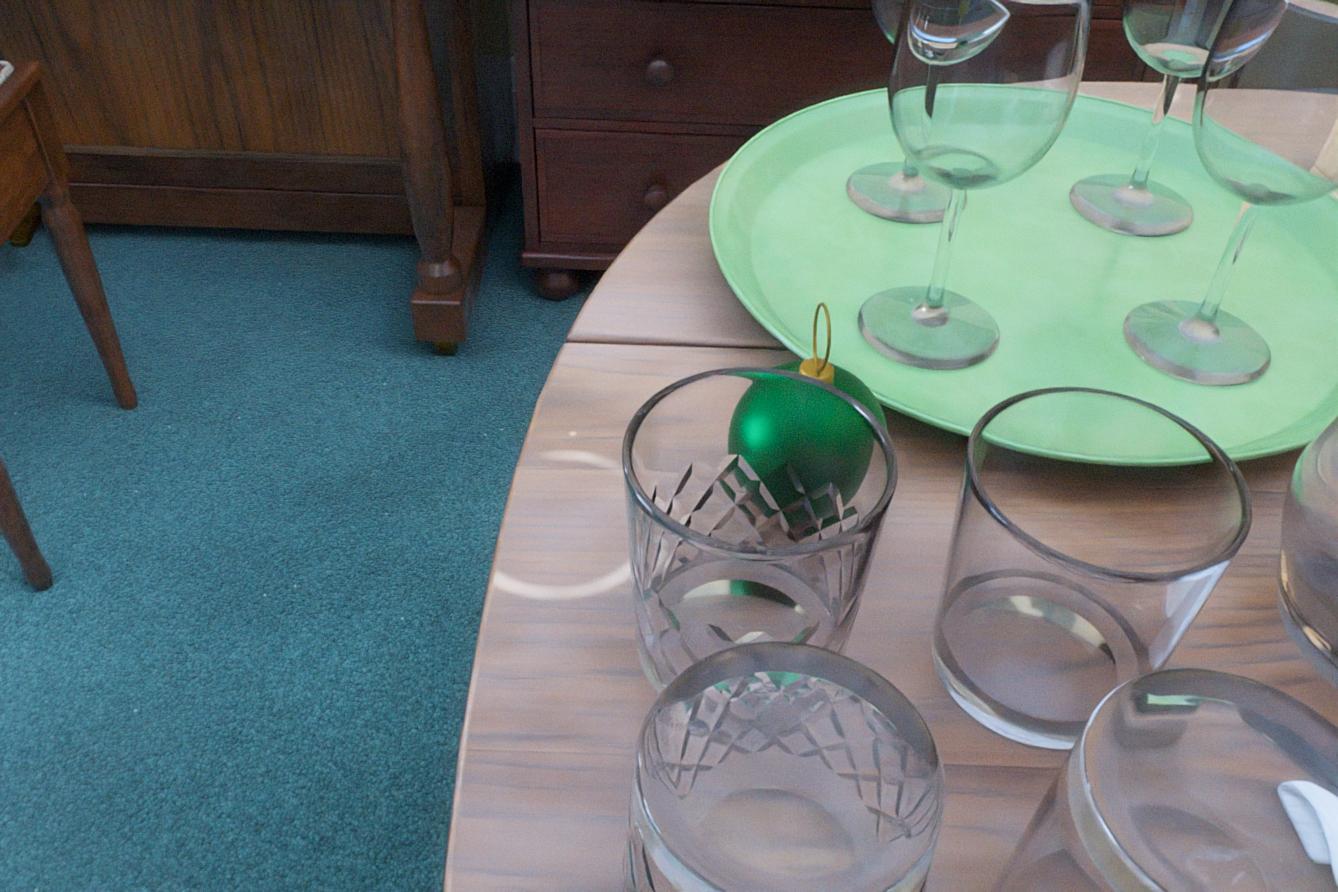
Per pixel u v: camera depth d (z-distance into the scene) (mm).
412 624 1309
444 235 1535
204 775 1159
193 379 1616
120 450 1504
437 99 1422
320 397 1597
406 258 1859
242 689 1236
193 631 1291
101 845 1100
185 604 1319
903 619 409
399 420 1567
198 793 1144
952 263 574
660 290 555
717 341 528
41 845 1098
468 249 1675
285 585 1345
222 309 1739
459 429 1558
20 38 1624
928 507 451
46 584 1323
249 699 1227
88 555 1369
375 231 1822
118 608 1311
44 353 1647
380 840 1114
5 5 1593
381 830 1121
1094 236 598
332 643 1286
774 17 1473
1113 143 671
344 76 1655
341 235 1902
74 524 1405
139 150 1732
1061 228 603
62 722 1198
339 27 1608
